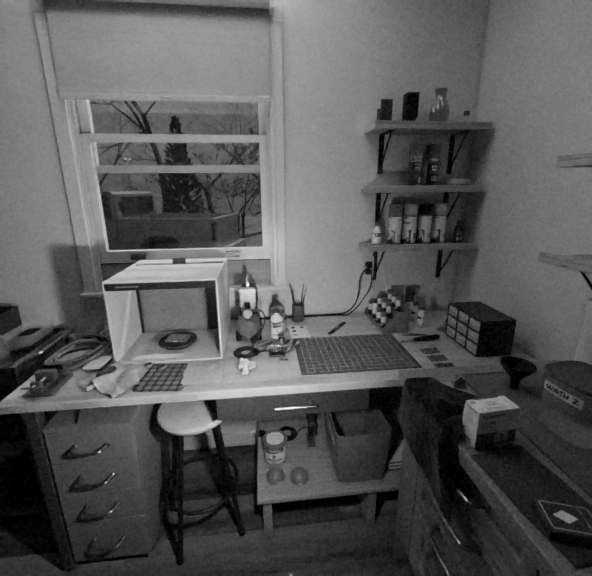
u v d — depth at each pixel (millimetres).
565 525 573
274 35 1407
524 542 588
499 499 648
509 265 1417
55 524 1228
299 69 1465
